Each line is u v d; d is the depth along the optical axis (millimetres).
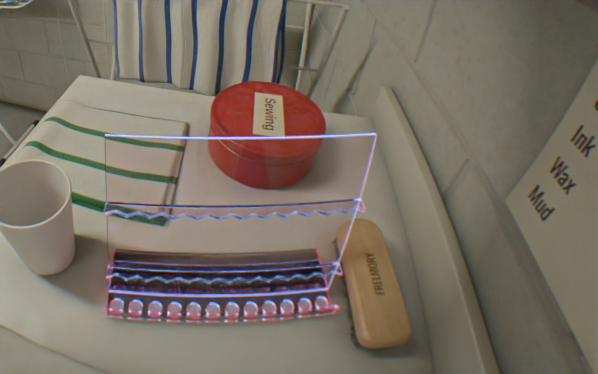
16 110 2043
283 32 641
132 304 303
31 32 1777
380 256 269
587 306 83
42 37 1765
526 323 120
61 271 340
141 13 696
